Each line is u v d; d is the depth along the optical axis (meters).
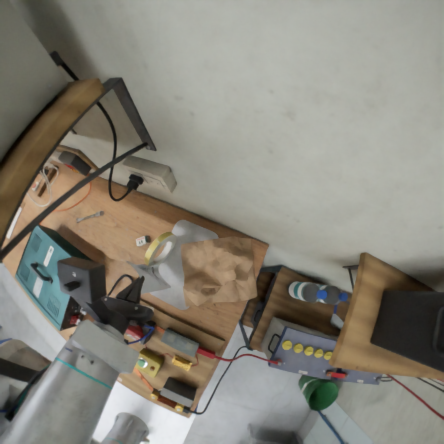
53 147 0.102
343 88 0.078
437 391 0.278
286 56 0.076
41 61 0.063
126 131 0.235
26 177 0.086
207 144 0.207
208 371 0.406
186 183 0.356
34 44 0.050
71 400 0.095
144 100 0.159
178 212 0.553
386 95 0.064
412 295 0.179
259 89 0.109
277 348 0.509
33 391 0.083
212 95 0.131
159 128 0.205
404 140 0.080
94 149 0.354
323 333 0.641
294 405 0.936
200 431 0.872
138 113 0.183
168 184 0.336
